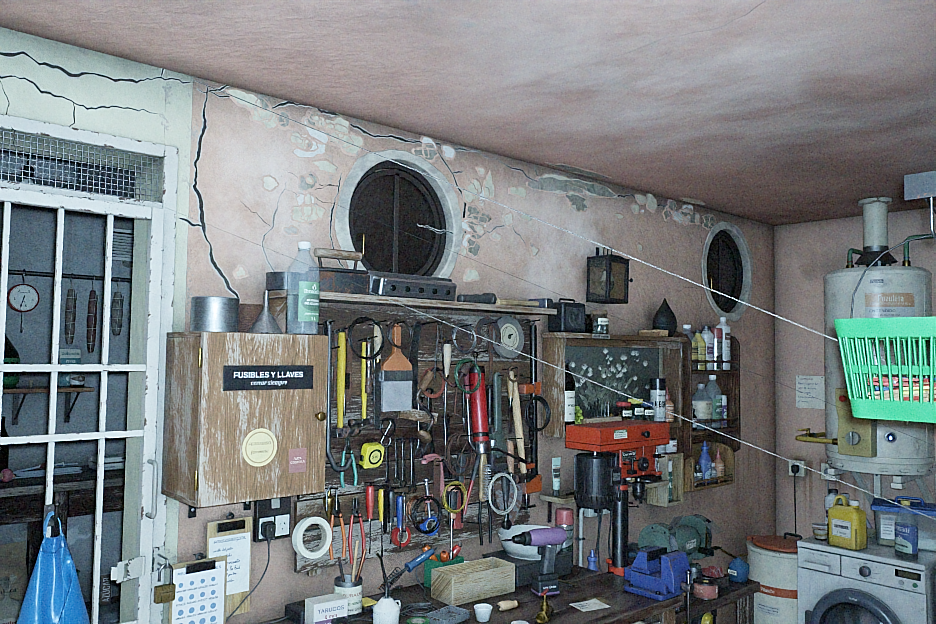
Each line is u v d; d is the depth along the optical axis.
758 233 4.093
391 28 1.716
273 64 1.942
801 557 3.372
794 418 4.083
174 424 1.894
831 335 3.441
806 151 2.688
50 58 1.804
